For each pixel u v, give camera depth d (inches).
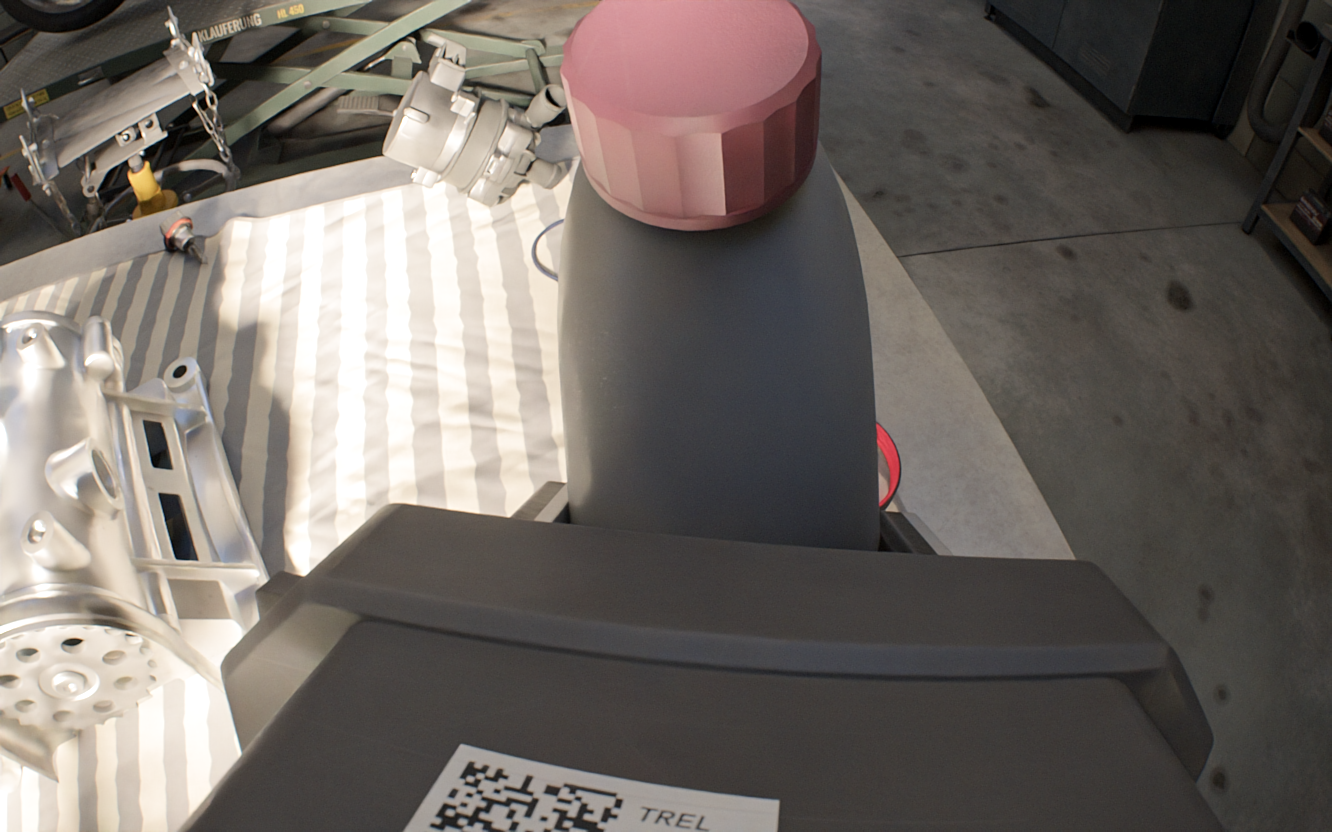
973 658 2.54
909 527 5.35
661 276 4.58
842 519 4.71
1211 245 80.05
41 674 9.49
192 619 12.22
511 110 21.24
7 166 93.30
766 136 3.79
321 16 83.89
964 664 2.53
